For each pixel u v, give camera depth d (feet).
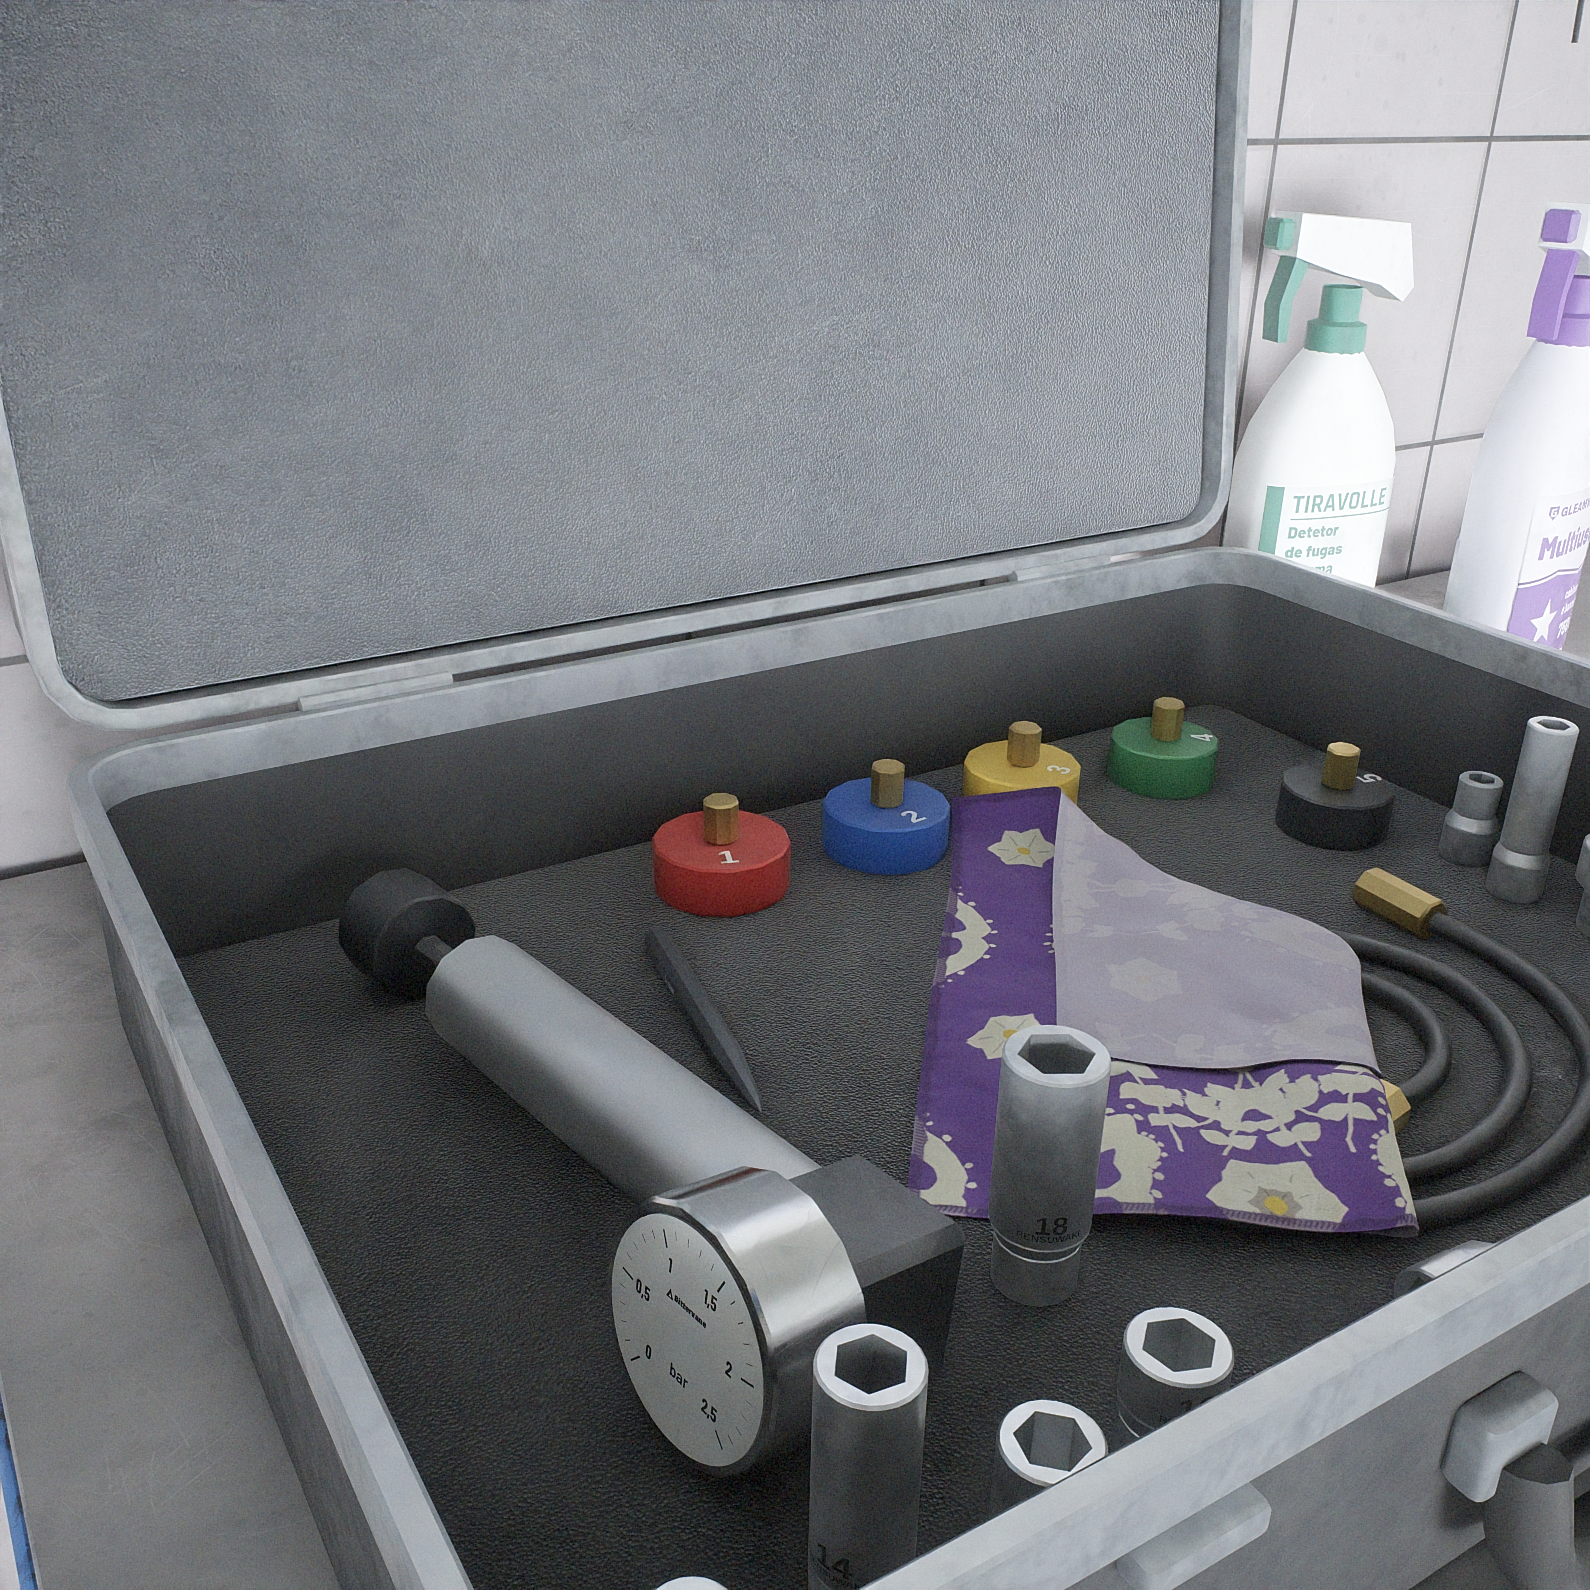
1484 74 3.284
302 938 2.009
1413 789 2.487
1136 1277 1.471
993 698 2.544
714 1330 1.187
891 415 2.355
